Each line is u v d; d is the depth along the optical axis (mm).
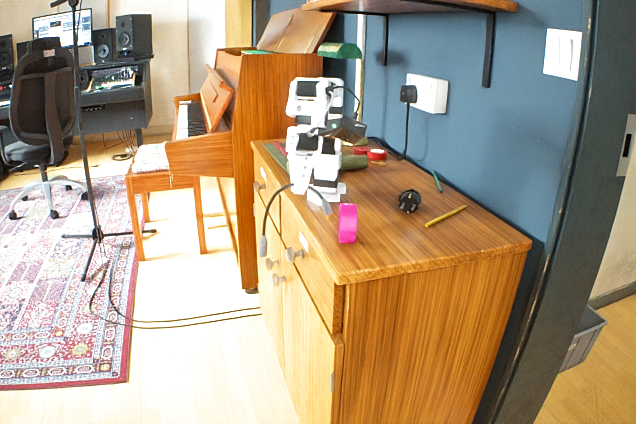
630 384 1338
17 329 1554
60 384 1315
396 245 724
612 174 691
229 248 2364
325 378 791
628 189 1550
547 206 733
